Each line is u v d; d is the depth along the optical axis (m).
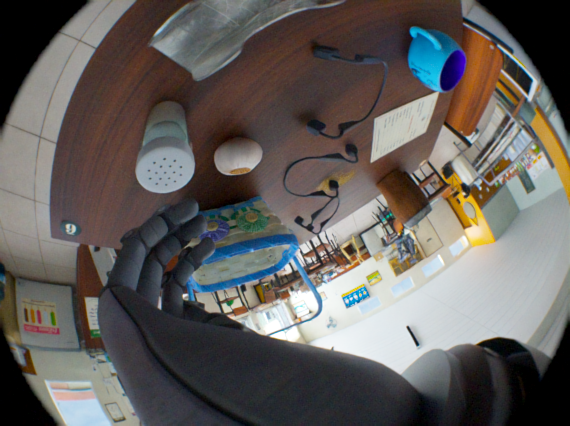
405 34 0.108
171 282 0.089
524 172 1.657
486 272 2.294
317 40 0.120
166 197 0.231
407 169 0.548
